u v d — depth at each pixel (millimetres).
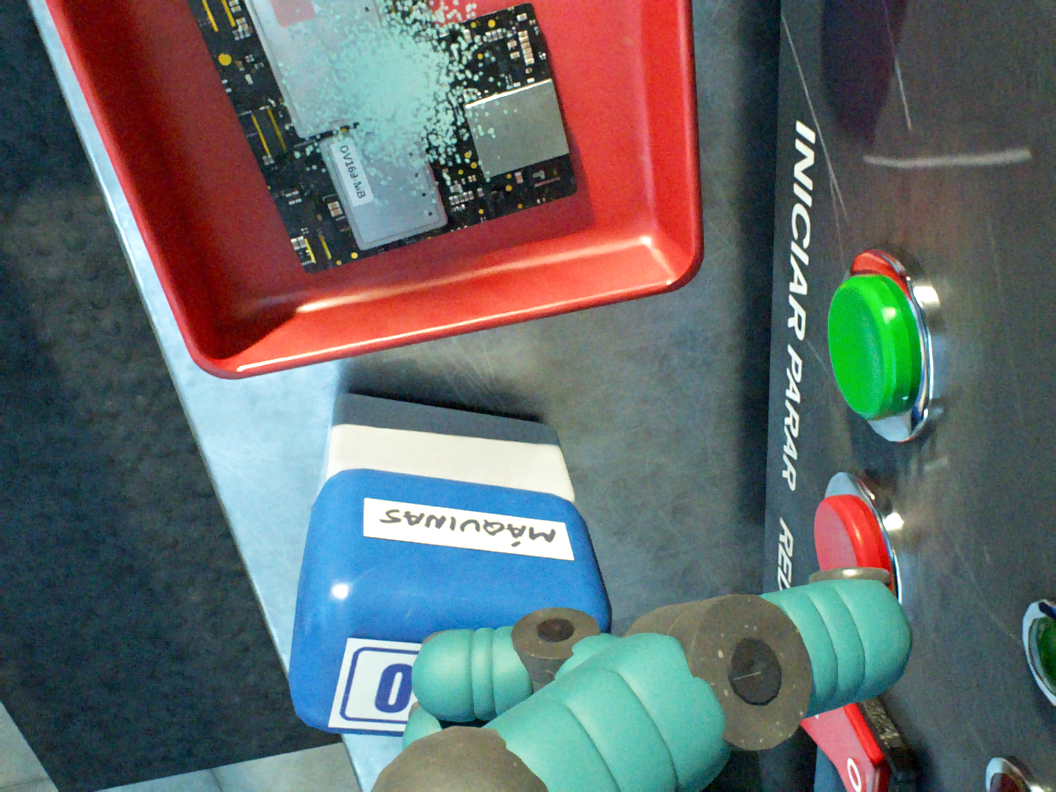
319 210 186
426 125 179
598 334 217
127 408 1143
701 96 191
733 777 111
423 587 159
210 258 188
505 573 167
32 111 949
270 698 1444
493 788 85
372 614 155
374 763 330
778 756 364
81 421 1142
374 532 166
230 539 1272
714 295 216
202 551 1274
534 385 221
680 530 253
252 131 176
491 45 175
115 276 1053
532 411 225
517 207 192
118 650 1346
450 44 173
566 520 187
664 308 216
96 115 155
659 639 101
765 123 196
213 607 1331
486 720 153
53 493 1190
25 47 918
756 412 236
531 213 195
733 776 112
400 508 174
